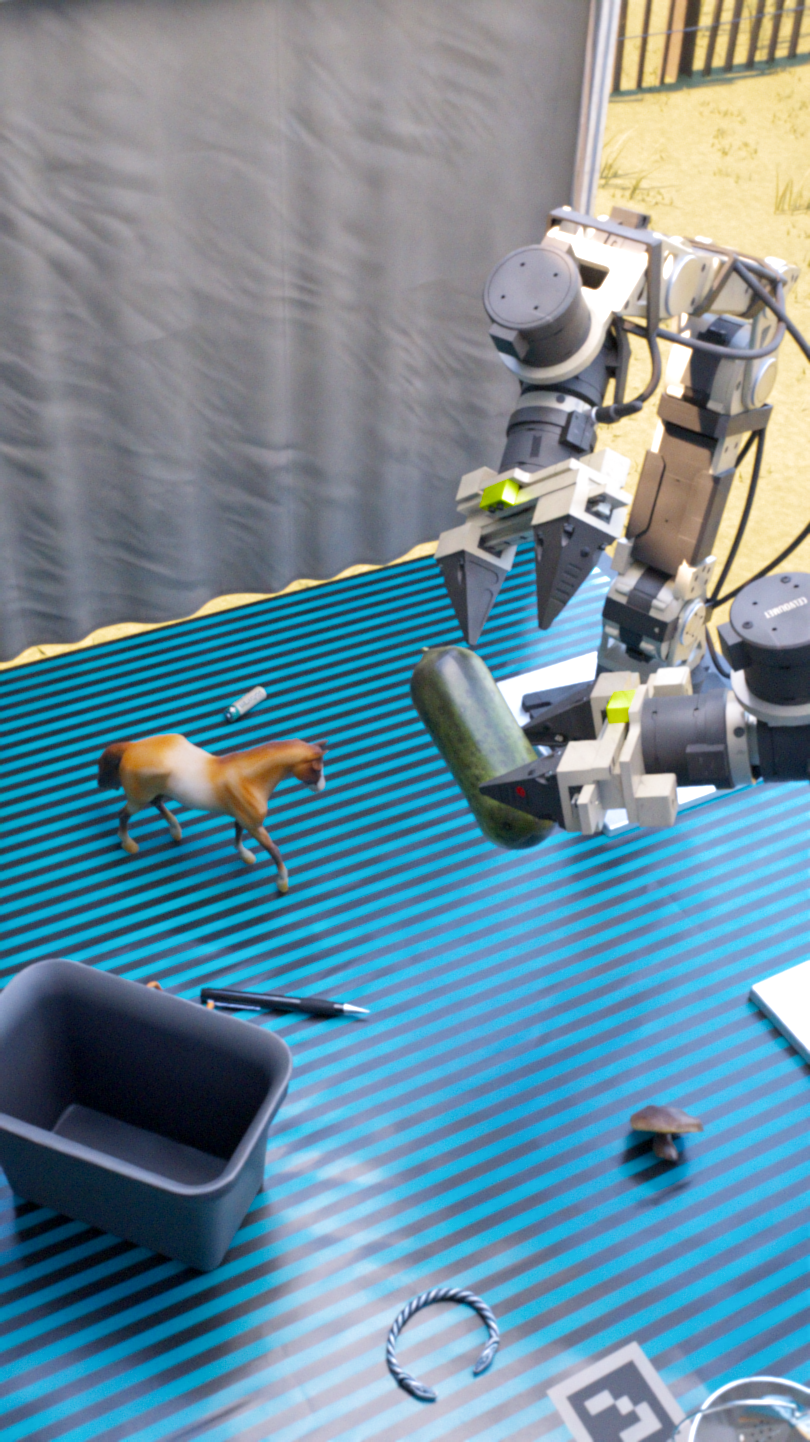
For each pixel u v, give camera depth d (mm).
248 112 1247
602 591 1605
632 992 1163
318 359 1431
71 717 1408
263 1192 1014
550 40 1353
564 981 1170
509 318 880
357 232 1378
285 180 1310
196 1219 907
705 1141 1057
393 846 1284
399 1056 1108
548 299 874
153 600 1511
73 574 1451
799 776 833
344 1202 1009
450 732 900
